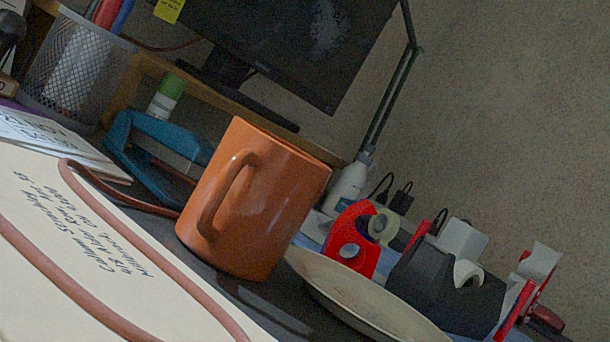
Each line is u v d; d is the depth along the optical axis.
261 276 0.481
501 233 1.729
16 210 0.305
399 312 0.610
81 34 0.670
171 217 0.535
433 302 0.636
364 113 1.736
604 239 1.616
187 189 0.686
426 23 1.757
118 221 0.356
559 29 1.758
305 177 0.466
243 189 0.460
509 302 0.980
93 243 0.319
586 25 1.728
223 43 0.969
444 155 1.837
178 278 0.328
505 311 0.975
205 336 0.286
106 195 0.495
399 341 0.491
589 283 1.613
